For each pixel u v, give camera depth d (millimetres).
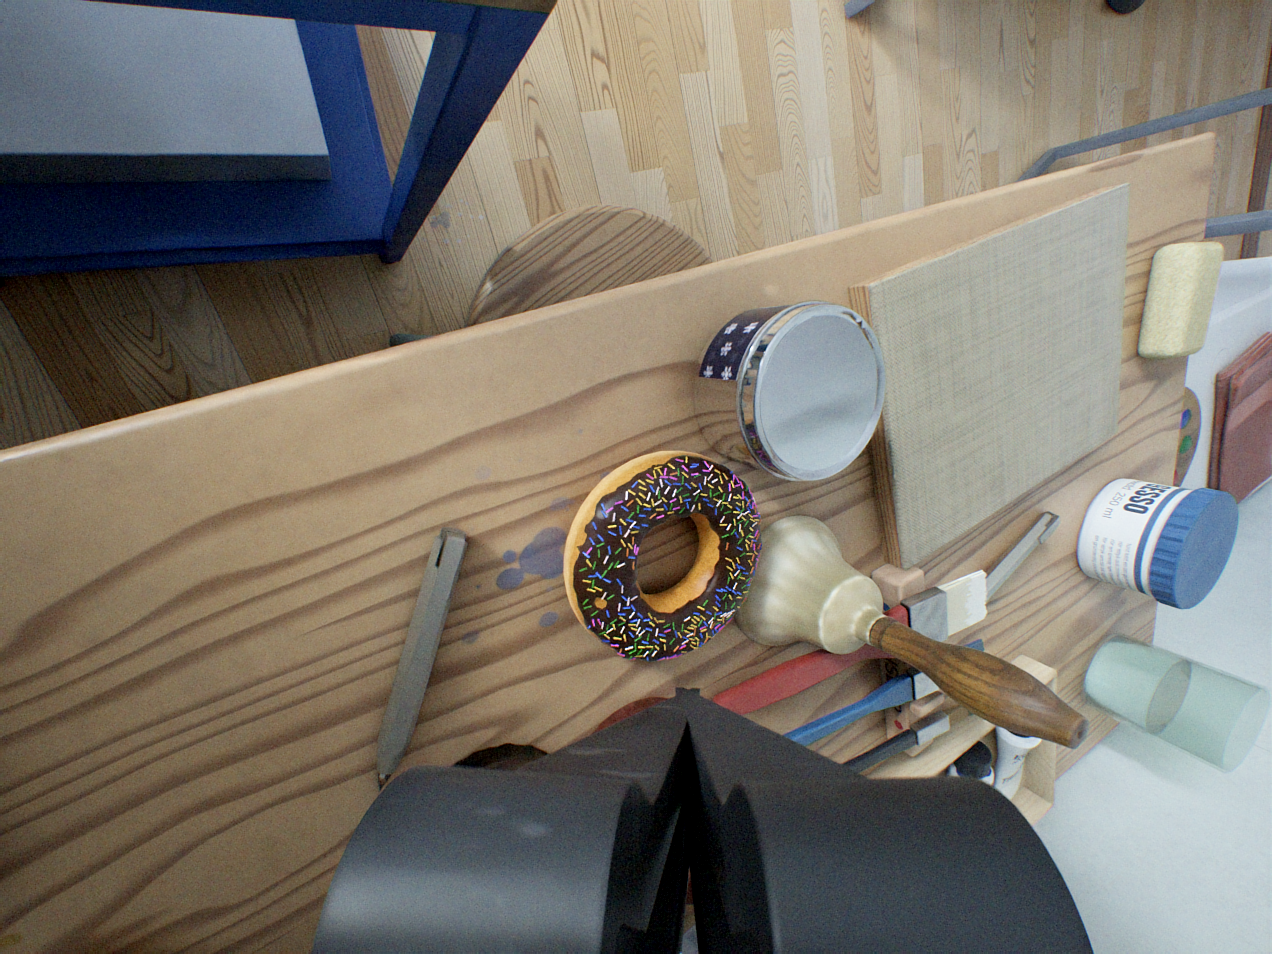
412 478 231
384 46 781
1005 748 474
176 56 516
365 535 228
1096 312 391
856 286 304
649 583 296
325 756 241
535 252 498
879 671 406
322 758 241
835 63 1105
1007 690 217
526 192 907
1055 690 473
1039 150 1426
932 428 342
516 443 247
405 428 225
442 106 286
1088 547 481
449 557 232
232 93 539
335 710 239
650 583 297
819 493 337
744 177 1075
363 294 839
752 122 1056
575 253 513
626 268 538
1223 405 815
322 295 816
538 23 215
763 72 1042
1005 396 367
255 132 553
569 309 244
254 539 210
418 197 461
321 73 643
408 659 238
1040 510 452
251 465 205
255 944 247
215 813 227
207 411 195
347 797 250
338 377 210
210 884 232
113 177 572
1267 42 1782
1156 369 483
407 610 242
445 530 235
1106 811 571
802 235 1165
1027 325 360
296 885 249
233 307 774
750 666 345
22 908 205
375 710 246
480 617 258
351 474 220
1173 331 433
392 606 239
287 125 562
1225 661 697
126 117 510
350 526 224
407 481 230
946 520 370
